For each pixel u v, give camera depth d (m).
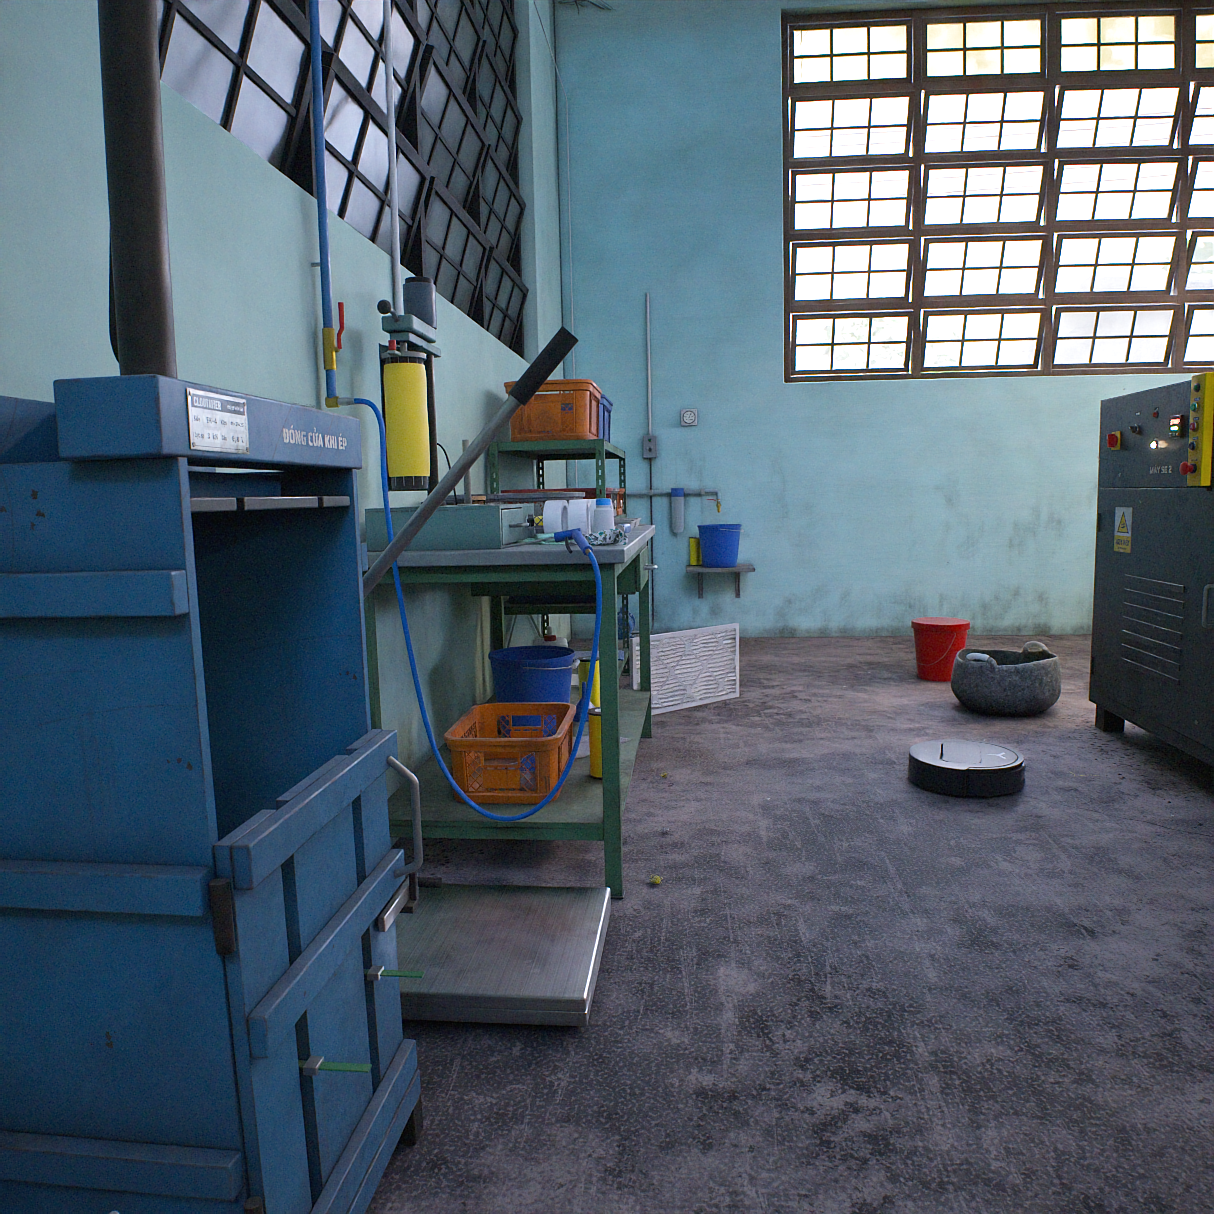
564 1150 1.280
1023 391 5.518
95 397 0.764
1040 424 5.533
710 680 4.065
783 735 3.484
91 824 0.843
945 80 5.416
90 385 0.763
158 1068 0.871
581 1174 1.232
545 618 4.990
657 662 3.863
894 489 5.665
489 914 1.860
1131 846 2.310
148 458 0.792
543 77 5.085
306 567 1.223
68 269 1.183
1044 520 5.603
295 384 1.883
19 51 1.084
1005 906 2.002
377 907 1.165
